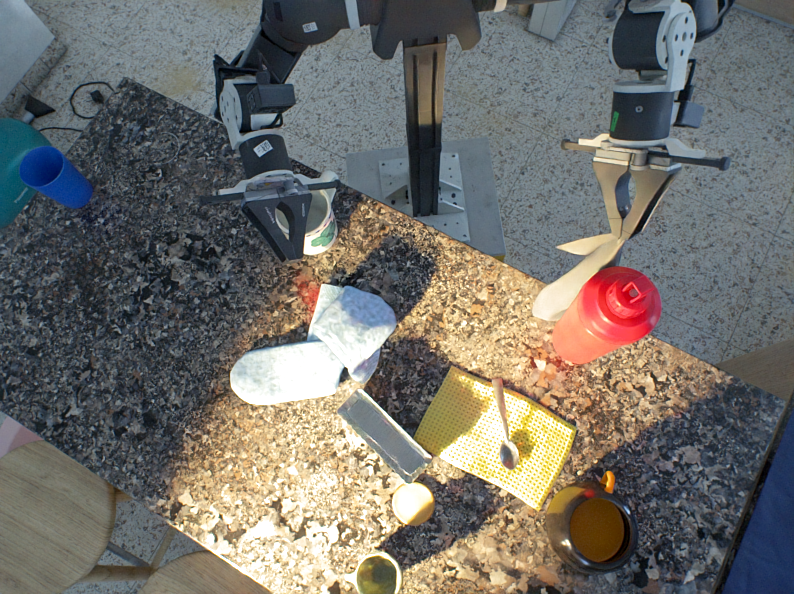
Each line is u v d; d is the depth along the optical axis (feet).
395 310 2.915
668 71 1.744
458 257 2.971
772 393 2.977
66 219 3.178
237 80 2.243
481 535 2.599
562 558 2.466
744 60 6.597
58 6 7.453
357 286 2.963
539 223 6.207
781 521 2.564
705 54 6.652
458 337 2.856
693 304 5.859
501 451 2.677
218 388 2.862
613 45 1.802
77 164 3.271
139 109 3.347
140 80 7.053
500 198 6.317
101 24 7.329
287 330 2.922
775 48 6.615
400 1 2.348
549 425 2.707
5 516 3.633
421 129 3.406
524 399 2.748
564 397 2.743
